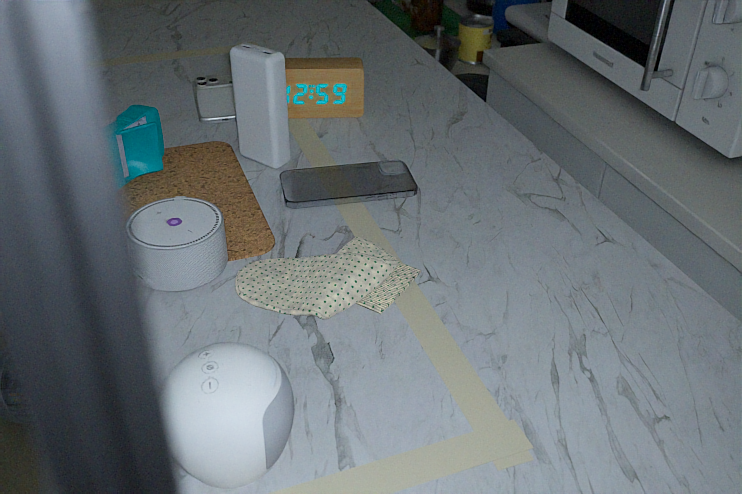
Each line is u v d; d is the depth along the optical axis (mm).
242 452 532
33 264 99
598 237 861
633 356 701
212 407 525
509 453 606
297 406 643
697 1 972
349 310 747
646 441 619
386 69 1255
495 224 879
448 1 2014
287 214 888
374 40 1366
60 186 95
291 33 1387
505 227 874
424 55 1310
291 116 1096
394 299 754
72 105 89
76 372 116
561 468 595
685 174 964
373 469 590
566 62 1270
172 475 129
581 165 1113
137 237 744
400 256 823
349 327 727
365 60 1286
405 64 1275
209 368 545
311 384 664
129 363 113
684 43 1007
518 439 617
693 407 650
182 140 1035
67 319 110
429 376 675
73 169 94
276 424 544
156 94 1157
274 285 767
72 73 87
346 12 1490
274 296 752
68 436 116
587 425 632
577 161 1121
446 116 1113
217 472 541
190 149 1007
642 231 1005
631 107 1128
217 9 1490
